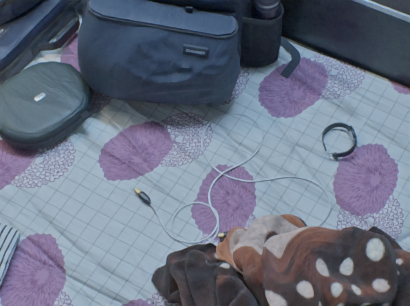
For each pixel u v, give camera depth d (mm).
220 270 1826
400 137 2092
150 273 1932
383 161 2060
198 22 1987
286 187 2031
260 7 2052
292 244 1778
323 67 2200
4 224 1981
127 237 1978
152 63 2004
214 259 1903
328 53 2222
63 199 2031
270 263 1754
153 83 2029
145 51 1989
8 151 2100
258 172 2053
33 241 1979
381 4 2018
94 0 1994
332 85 2172
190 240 1970
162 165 2070
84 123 2135
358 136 2096
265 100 2155
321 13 2131
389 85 2169
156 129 2121
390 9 2012
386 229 1971
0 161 2087
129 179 2053
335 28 2145
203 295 1781
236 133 2109
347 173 2047
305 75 2189
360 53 2166
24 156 2092
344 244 1754
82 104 2092
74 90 2106
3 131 2068
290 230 1902
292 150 2081
